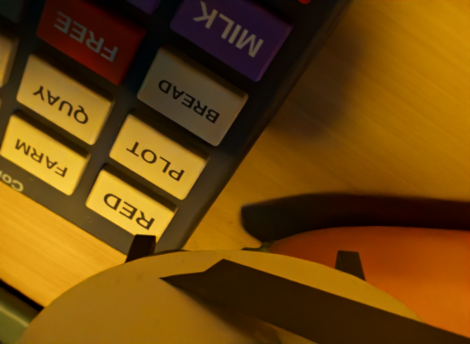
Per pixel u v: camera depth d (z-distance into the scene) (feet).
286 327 0.228
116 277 0.307
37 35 0.550
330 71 0.559
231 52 0.502
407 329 0.216
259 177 0.652
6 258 0.863
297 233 0.682
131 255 0.399
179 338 0.250
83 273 0.833
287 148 0.621
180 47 0.529
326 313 0.235
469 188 0.587
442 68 0.527
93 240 0.788
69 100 0.581
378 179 0.611
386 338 0.211
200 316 0.262
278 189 0.654
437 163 0.581
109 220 0.680
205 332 0.253
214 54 0.508
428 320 0.529
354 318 0.229
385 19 0.517
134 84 0.565
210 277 0.286
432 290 0.530
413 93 0.548
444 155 0.574
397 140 0.580
